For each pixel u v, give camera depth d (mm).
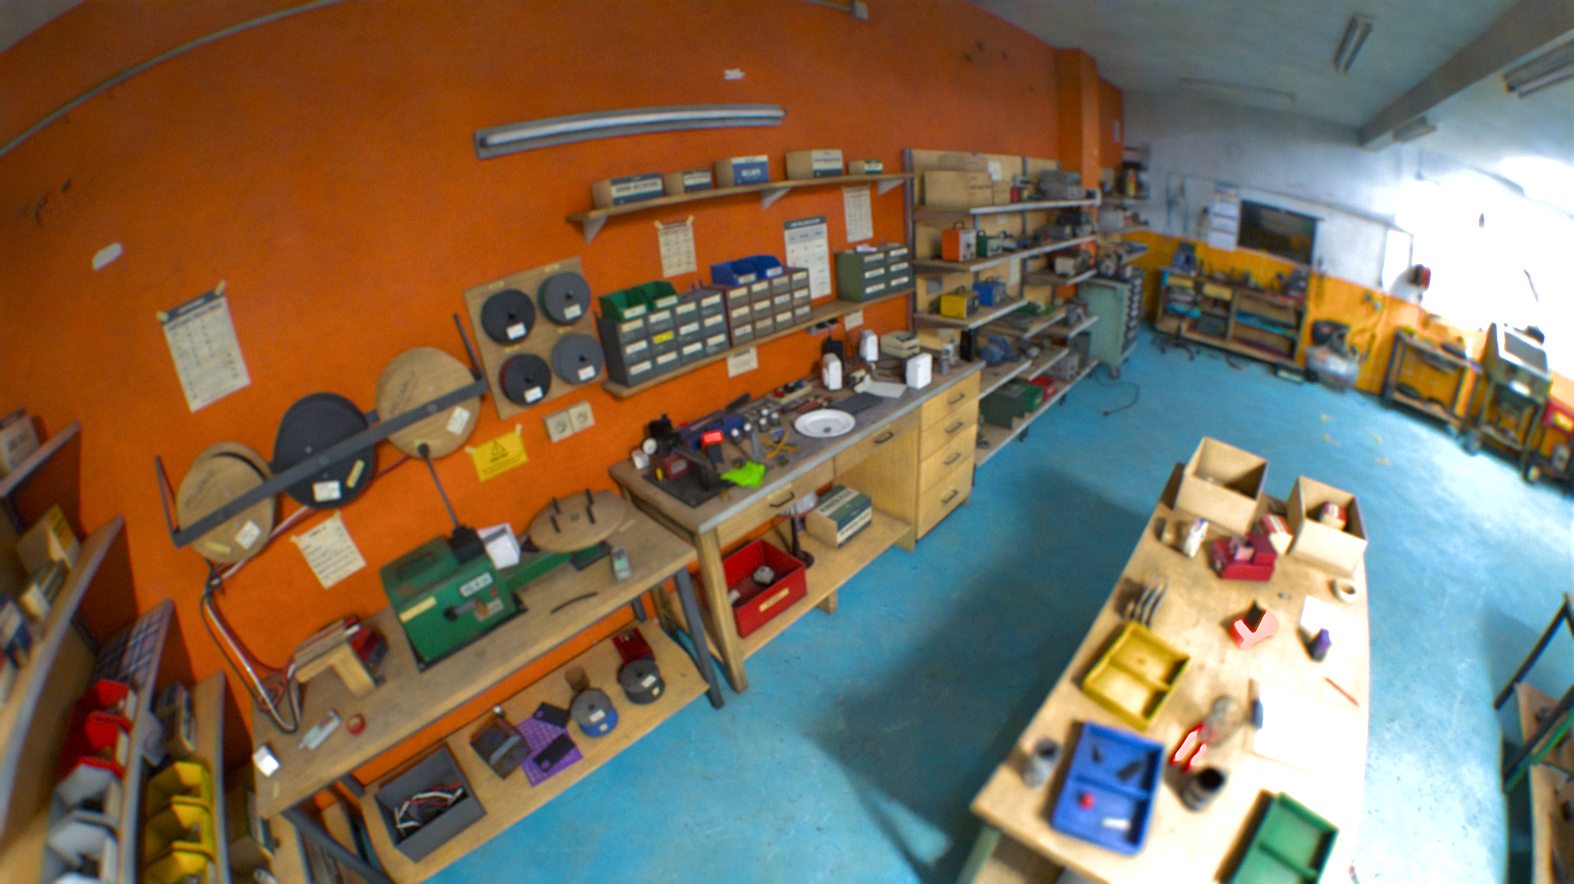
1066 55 3453
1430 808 949
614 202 1536
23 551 412
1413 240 3070
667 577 1693
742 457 2003
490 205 1405
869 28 2136
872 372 2501
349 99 964
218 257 864
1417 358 3526
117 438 746
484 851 1538
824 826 1641
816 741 1941
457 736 1795
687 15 1553
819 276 2497
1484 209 2136
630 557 1686
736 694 2161
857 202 2509
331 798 1473
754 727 2017
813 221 2351
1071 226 3889
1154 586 1290
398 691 1226
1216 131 4355
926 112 2632
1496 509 2145
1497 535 1931
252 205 887
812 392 2463
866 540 2662
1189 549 1324
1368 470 2923
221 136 733
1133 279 4158
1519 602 1418
